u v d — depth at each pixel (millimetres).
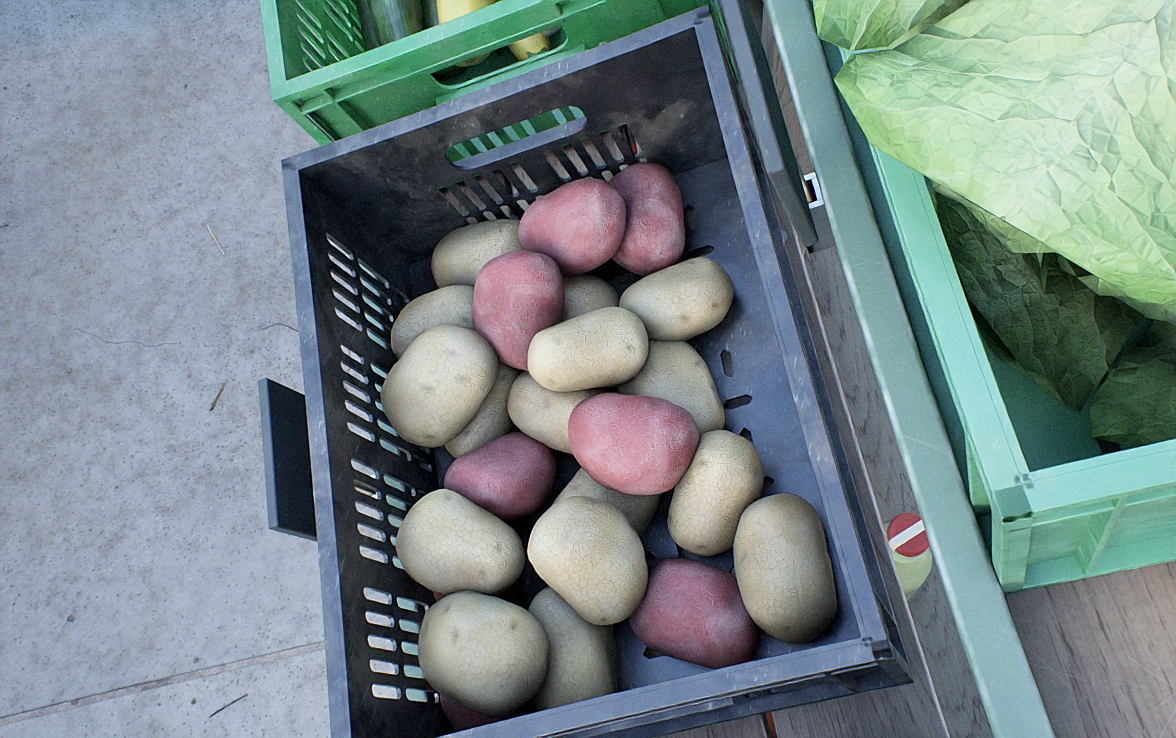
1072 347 489
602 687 700
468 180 806
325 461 680
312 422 692
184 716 1505
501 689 662
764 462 758
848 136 537
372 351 785
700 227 830
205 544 1588
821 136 540
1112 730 467
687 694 571
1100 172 321
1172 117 321
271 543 1578
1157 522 437
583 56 718
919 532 1093
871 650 551
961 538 463
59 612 1575
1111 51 321
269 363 1682
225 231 1774
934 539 466
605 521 687
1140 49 319
